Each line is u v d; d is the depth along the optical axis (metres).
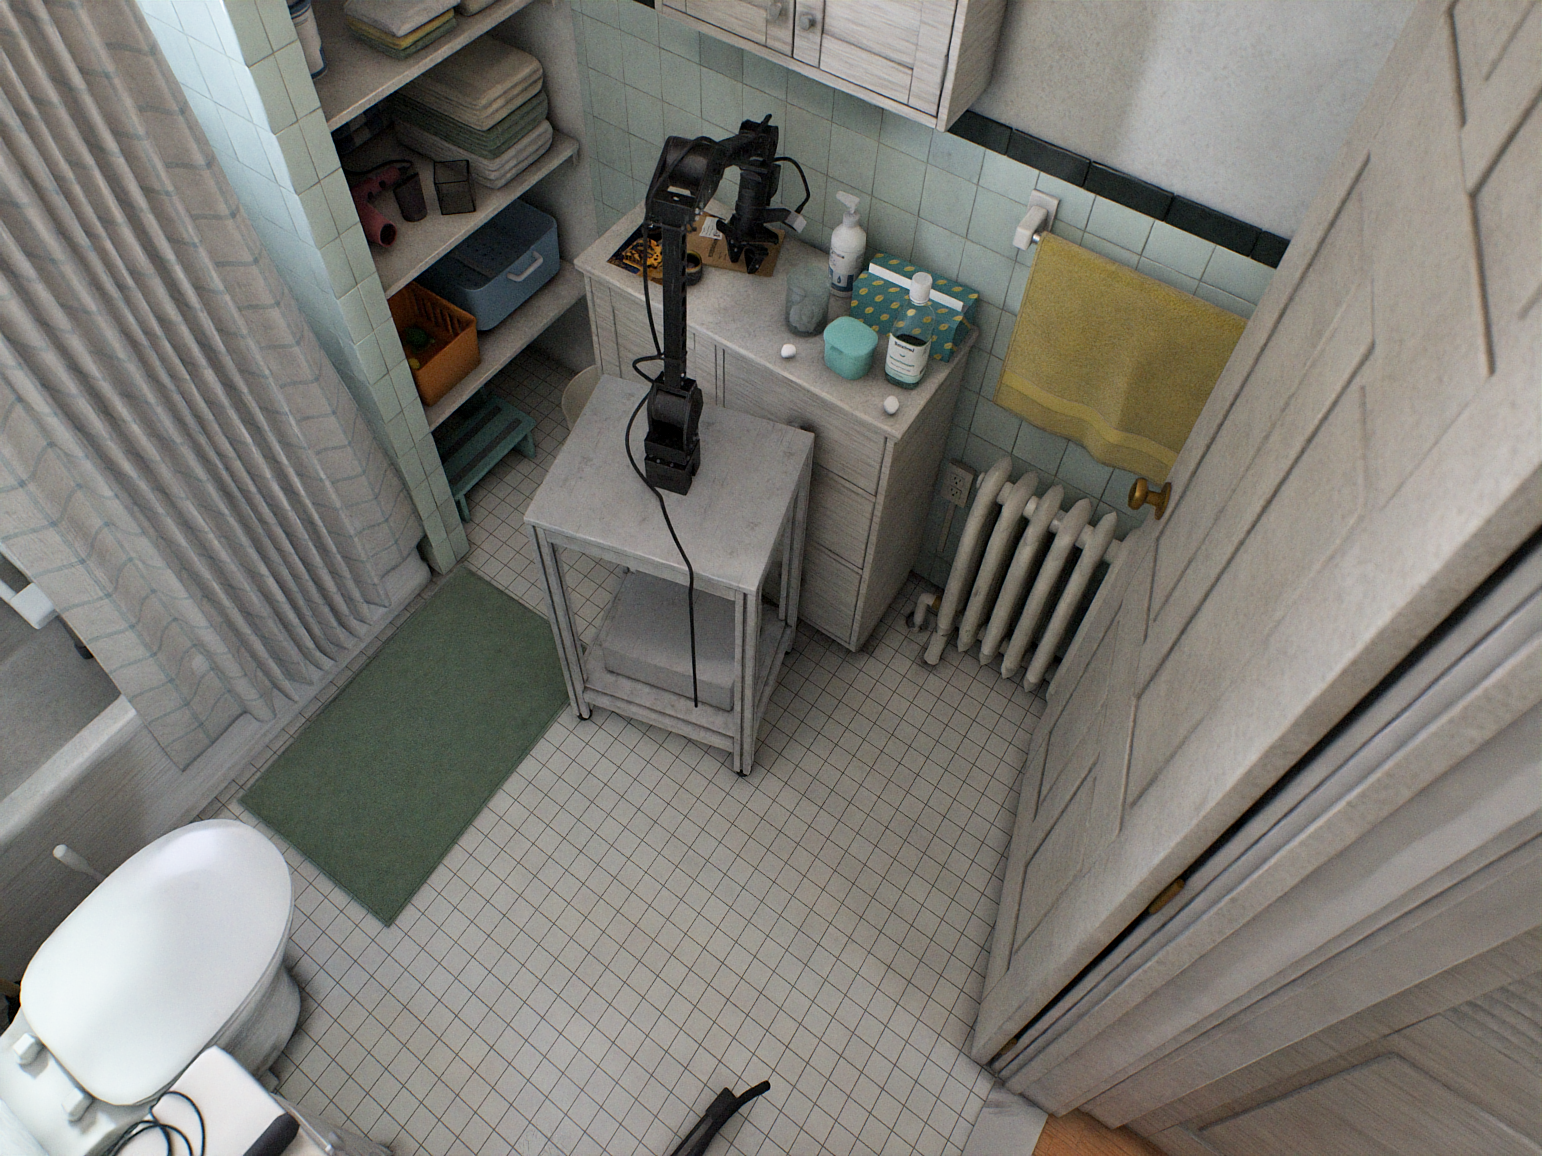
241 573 2.025
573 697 2.360
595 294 2.147
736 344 1.961
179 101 1.496
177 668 2.003
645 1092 1.998
